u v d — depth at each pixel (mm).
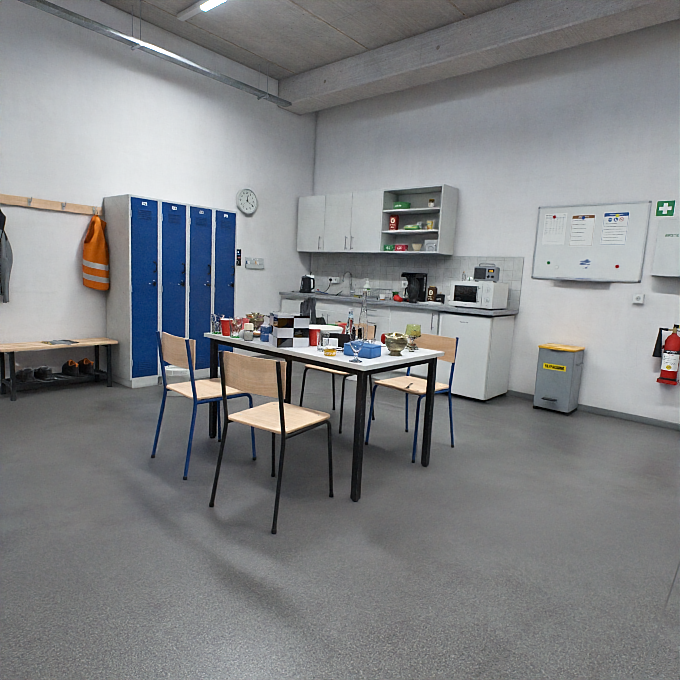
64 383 4657
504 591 1894
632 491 2889
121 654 1501
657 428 4224
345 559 2046
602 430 4077
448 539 2245
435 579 1944
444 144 5456
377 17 4517
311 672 1467
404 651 1566
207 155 5506
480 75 5136
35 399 4136
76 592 1768
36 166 4278
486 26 4345
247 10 4517
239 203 5854
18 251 4254
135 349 4621
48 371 4248
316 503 2525
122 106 4755
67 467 2818
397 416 4165
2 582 1807
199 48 5281
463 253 5390
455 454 3335
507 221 5045
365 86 5350
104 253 4648
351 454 3234
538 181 4818
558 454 3444
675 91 4066
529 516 2509
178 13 4621
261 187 6127
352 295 6401
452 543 2213
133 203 4437
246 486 2681
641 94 4220
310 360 2716
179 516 2328
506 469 3117
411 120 5713
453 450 3410
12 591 1761
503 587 1918
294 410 2584
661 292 4213
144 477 2733
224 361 2378
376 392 4980
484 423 4095
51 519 2251
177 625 1629
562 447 3597
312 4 4357
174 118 5163
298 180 6579
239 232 5960
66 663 1460
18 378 4225
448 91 5384
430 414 3038
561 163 4670
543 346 4551
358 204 5889
